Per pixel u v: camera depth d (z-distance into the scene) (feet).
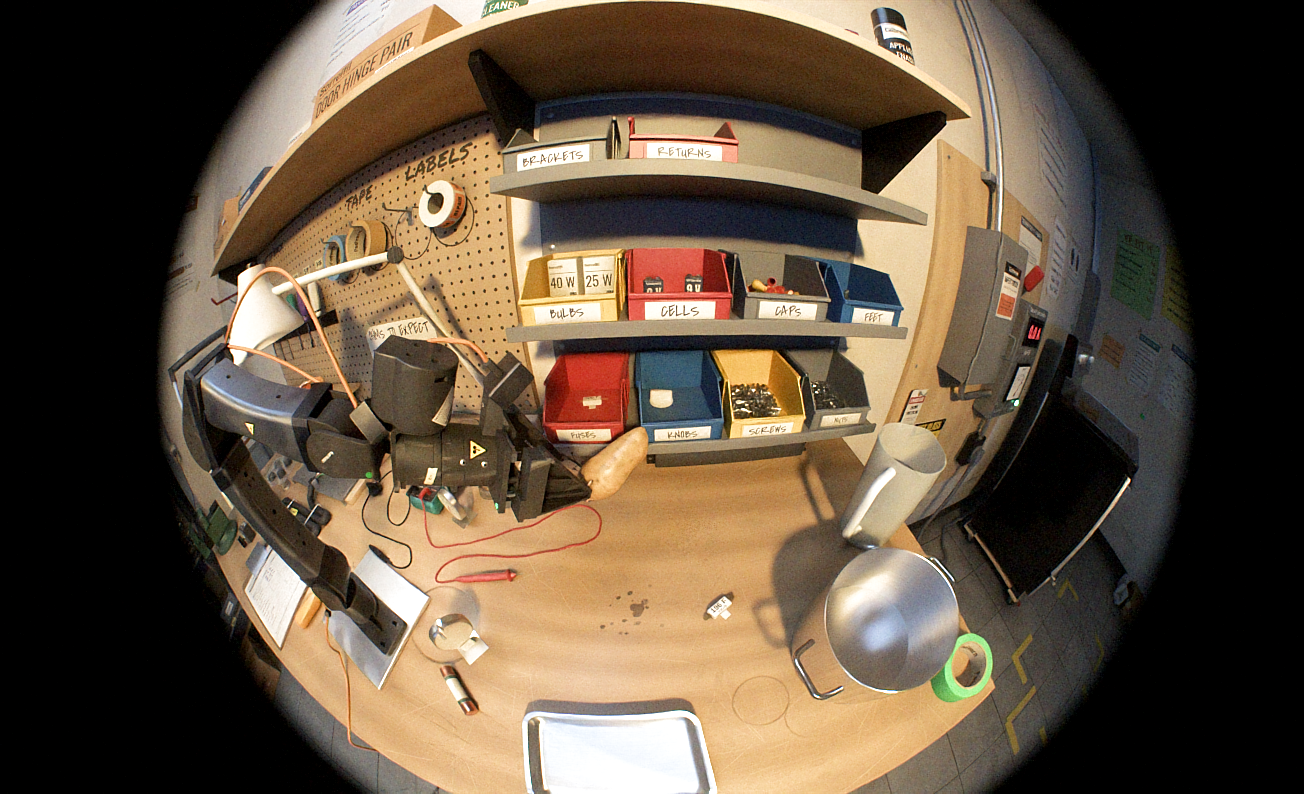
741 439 1.490
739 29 0.572
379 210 1.129
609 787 0.318
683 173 0.902
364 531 1.086
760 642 0.947
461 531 1.346
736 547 1.429
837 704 0.600
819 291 1.287
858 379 1.664
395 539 1.140
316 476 1.153
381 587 0.812
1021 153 1.085
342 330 1.437
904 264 1.774
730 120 1.260
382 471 1.595
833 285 1.296
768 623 1.028
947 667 0.493
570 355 1.801
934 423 2.559
